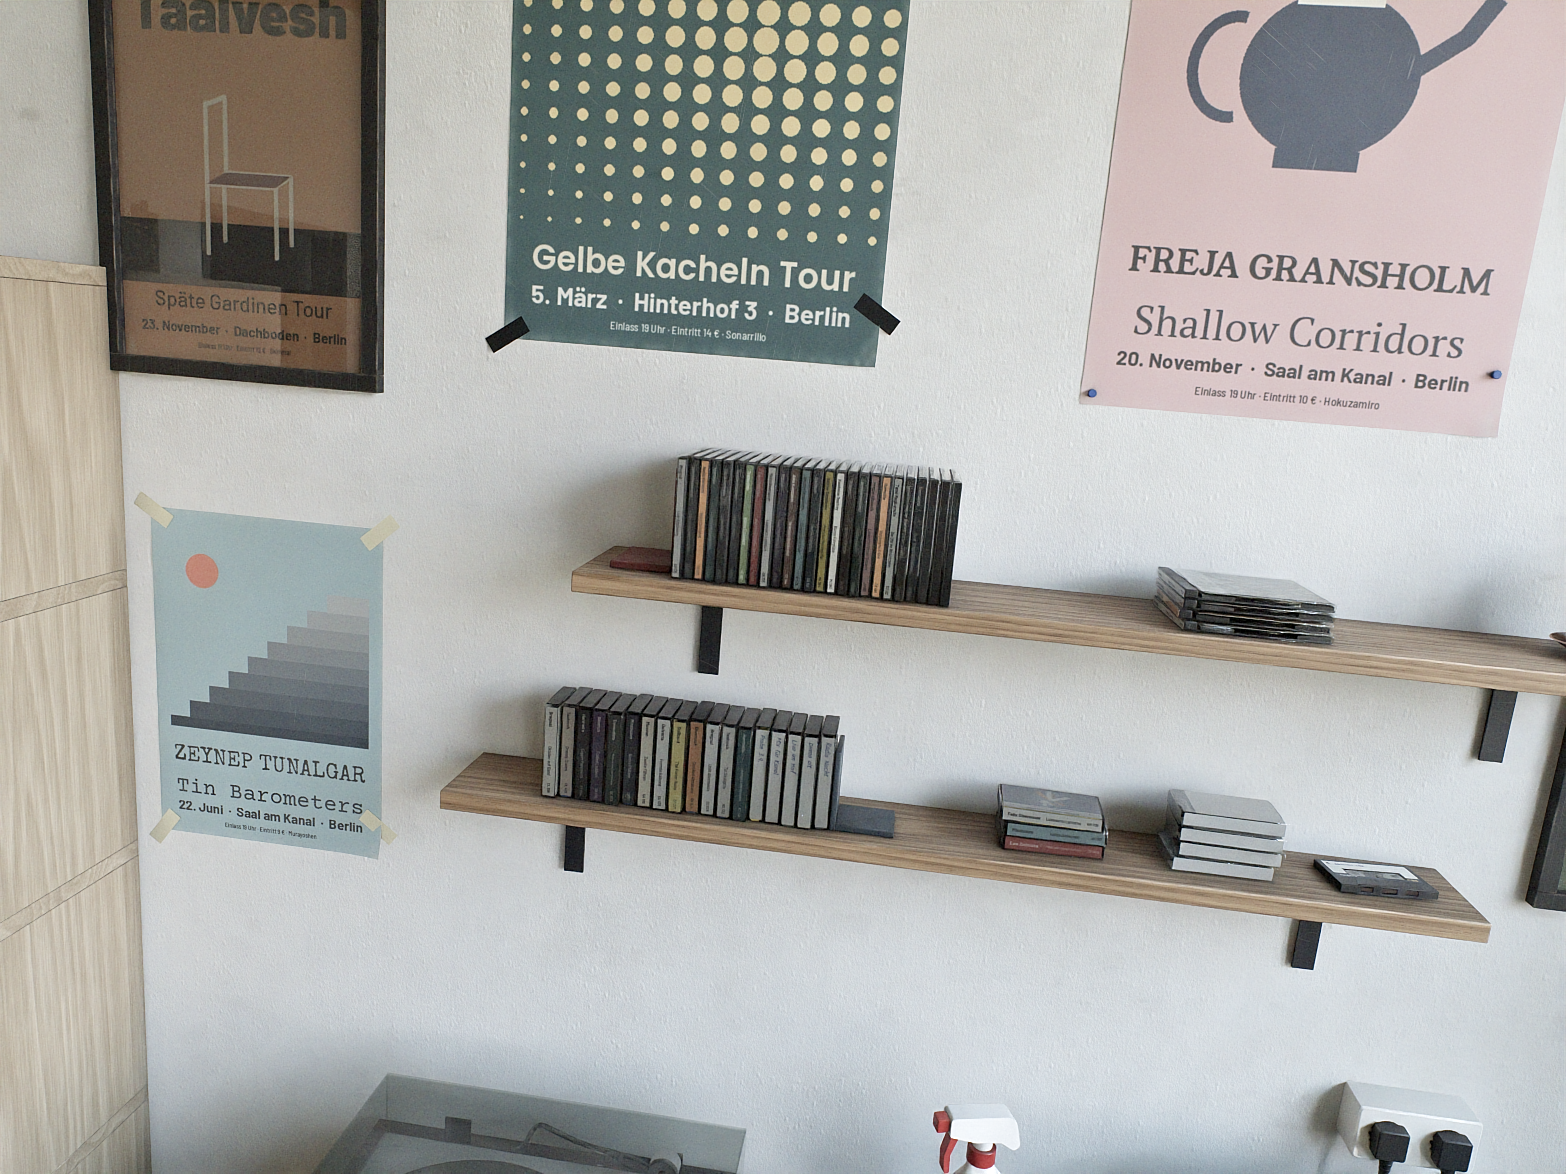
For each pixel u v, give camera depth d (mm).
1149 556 1232
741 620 1305
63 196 1309
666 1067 1432
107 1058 1444
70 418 1269
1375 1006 1298
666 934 1395
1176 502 1217
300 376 1295
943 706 1294
